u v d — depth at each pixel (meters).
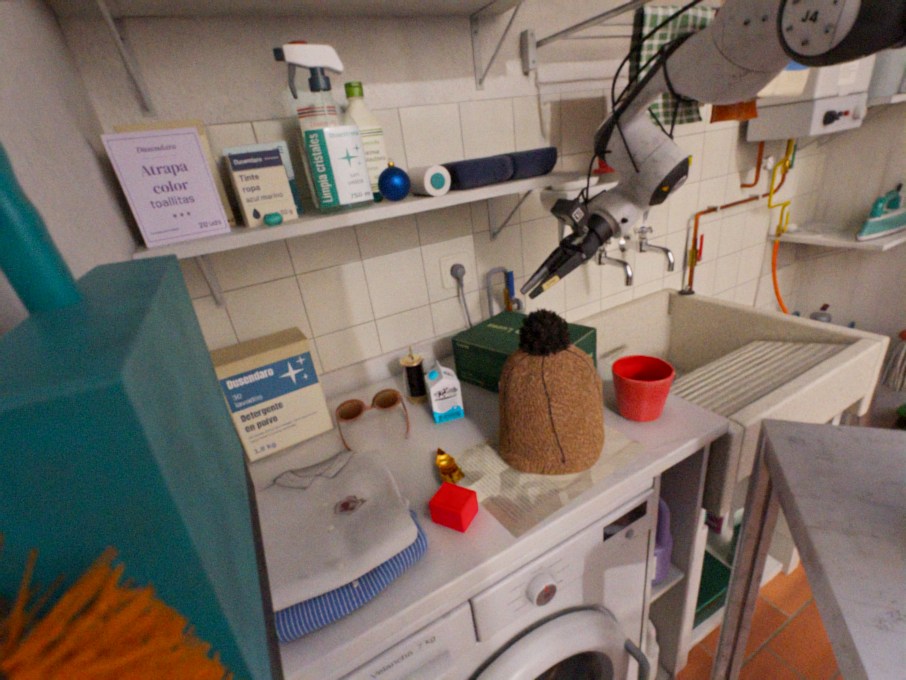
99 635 0.109
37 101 0.433
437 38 0.925
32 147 0.377
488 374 0.955
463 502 0.627
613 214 0.837
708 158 1.449
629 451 0.737
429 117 0.968
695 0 0.489
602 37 1.027
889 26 0.365
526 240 1.199
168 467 0.136
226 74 0.774
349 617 0.532
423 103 0.953
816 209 1.865
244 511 0.283
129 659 0.099
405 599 0.544
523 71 1.036
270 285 0.919
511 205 1.141
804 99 1.290
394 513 0.582
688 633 1.153
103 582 0.120
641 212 0.858
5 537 0.117
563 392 0.644
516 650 0.685
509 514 0.646
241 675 0.168
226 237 0.637
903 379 1.720
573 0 1.045
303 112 0.748
